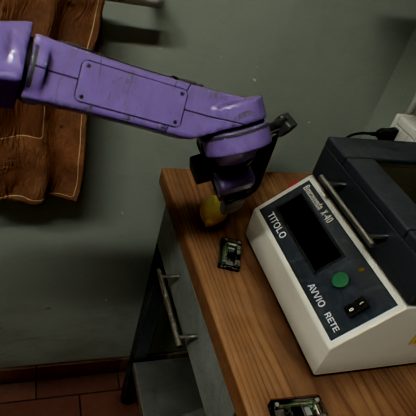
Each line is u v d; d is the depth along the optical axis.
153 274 1.181
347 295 0.684
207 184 1.031
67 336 1.447
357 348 0.670
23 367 1.477
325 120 1.165
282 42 1.004
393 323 0.650
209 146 0.558
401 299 0.644
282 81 1.065
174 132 0.525
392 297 0.651
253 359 0.704
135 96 0.502
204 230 0.909
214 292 0.791
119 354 1.574
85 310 1.392
